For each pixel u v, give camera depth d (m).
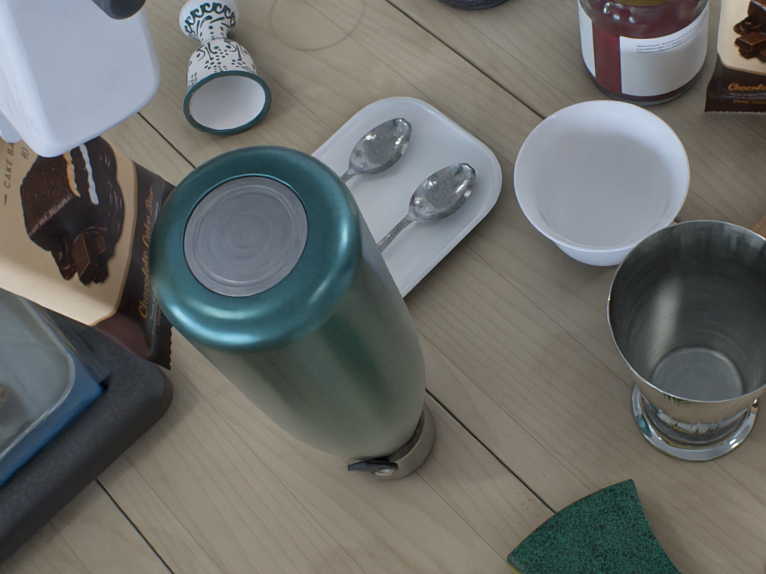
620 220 0.636
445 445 0.610
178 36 0.765
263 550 0.602
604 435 0.596
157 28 0.772
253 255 0.379
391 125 0.688
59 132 0.276
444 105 0.703
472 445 0.607
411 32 0.732
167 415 0.646
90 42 0.267
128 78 0.280
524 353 0.624
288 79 0.733
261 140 0.716
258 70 0.740
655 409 0.543
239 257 0.379
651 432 0.588
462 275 0.651
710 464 0.579
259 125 0.721
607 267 0.637
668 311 0.568
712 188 0.647
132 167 0.448
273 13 0.759
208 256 0.382
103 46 0.270
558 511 0.584
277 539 0.603
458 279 0.650
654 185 0.627
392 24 0.737
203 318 0.374
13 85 0.266
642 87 0.658
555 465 0.594
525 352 0.624
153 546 0.613
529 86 0.698
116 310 0.430
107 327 0.437
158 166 0.721
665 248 0.530
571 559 0.545
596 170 0.645
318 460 0.619
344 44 0.737
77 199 0.410
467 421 0.613
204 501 0.620
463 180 0.667
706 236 0.525
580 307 0.630
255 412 0.637
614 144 0.629
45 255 0.391
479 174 0.669
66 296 0.406
